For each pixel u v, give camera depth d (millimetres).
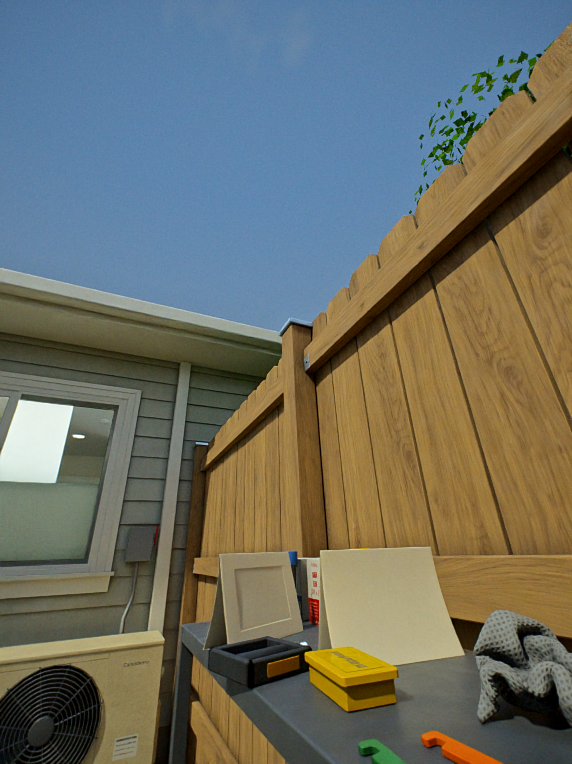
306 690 343
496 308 612
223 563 541
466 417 632
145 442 2574
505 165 595
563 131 524
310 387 1175
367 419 902
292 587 632
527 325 558
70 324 2428
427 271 785
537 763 217
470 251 684
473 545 581
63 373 2539
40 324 2417
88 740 1596
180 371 2850
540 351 539
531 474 516
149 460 2534
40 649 1692
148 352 2792
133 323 2483
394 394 817
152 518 2379
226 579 530
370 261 1003
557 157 556
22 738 1502
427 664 407
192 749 1792
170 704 2020
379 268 963
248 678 356
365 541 829
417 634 438
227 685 415
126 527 2300
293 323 1264
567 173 537
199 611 2103
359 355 977
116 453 2453
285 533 1221
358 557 472
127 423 2560
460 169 743
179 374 2838
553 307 524
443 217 710
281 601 595
